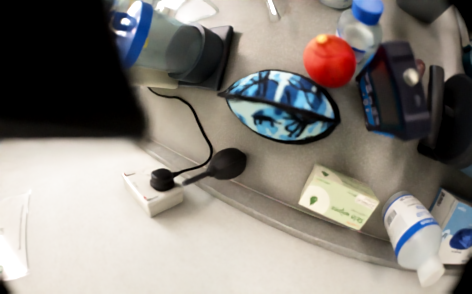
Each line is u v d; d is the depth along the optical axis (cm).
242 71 27.1
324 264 15.2
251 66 25.9
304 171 24.1
